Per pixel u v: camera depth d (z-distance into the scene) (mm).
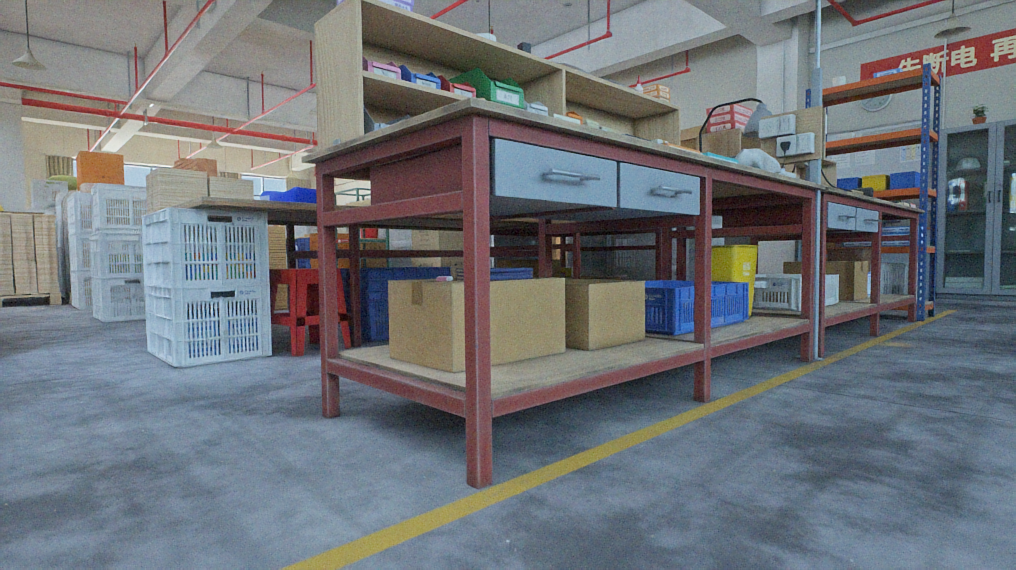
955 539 904
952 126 6040
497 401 1145
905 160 6354
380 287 3162
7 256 5967
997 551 866
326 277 1612
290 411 1714
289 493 1109
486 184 1108
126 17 7640
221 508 1044
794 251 6916
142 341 3270
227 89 10076
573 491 1105
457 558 861
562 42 8371
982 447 1333
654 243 5015
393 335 1535
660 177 1540
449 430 1507
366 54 1741
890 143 4280
